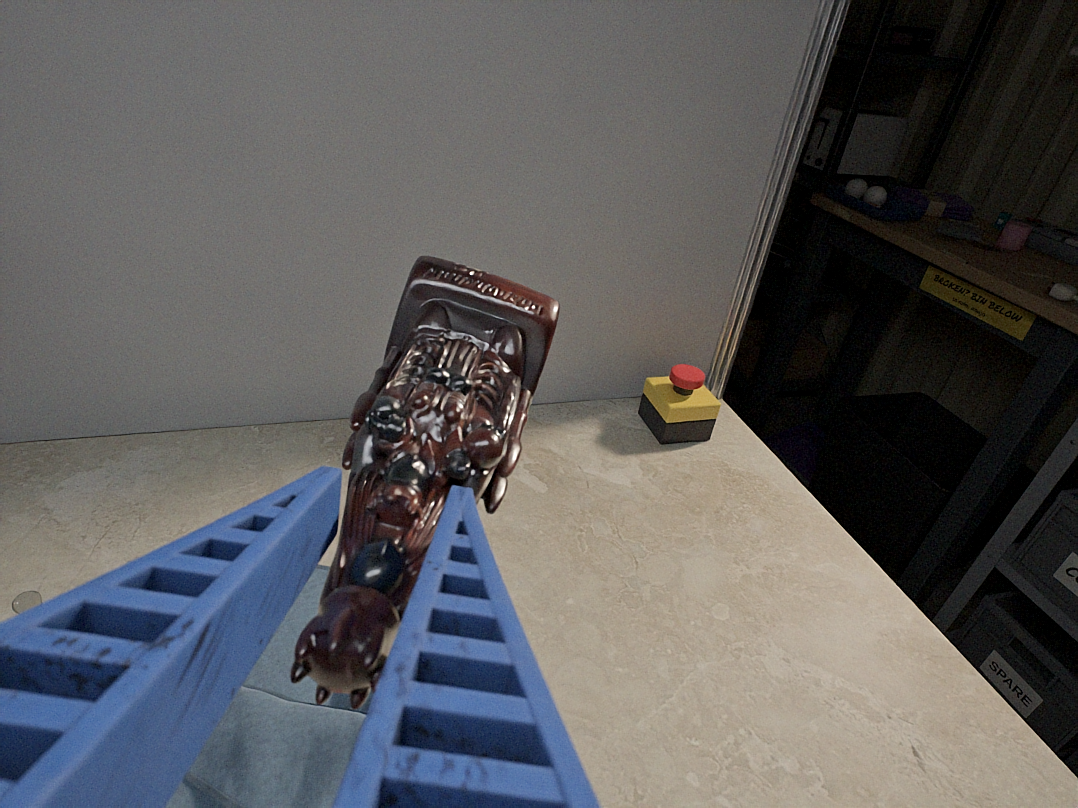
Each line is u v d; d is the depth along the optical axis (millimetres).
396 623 103
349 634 94
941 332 2042
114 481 598
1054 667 1279
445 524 101
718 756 434
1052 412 1321
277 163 552
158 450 641
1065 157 1658
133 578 75
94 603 69
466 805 54
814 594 566
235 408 674
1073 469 1553
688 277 738
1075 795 436
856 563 605
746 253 735
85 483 592
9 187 508
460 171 598
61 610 67
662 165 651
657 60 590
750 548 608
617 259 698
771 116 653
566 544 588
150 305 590
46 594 488
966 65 1810
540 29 549
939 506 1596
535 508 625
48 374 600
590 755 426
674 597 547
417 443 132
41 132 494
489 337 173
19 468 600
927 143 2049
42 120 490
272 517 94
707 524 630
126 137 511
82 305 574
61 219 531
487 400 154
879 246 1703
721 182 680
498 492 157
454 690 65
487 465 133
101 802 54
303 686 445
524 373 181
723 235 719
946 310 2020
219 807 373
